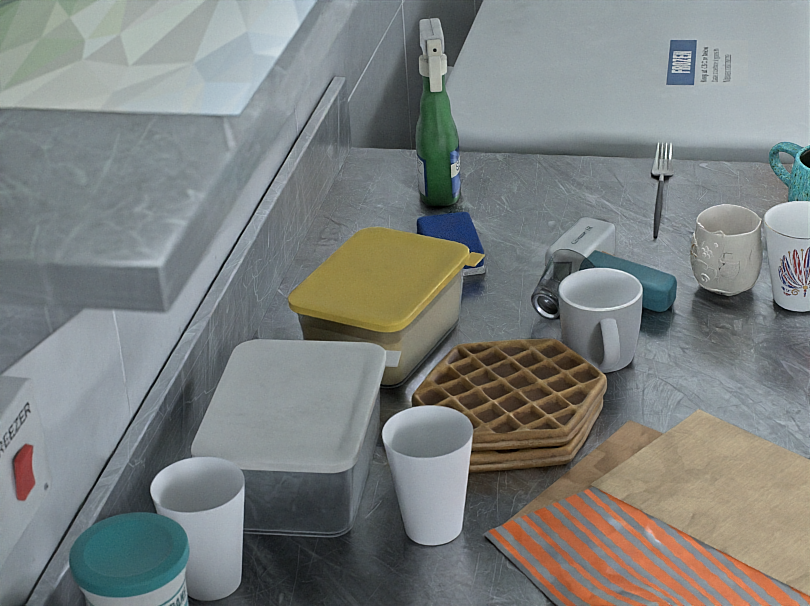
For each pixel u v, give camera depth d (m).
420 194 2.123
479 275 1.962
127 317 1.555
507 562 1.524
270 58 1.089
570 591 1.483
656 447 1.654
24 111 1.043
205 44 1.115
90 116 1.031
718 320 1.850
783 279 1.833
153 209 0.922
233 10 1.165
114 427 1.538
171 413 1.626
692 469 1.620
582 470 1.632
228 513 1.451
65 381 1.423
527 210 2.091
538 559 1.523
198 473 1.508
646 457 1.641
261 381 1.630
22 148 0.997
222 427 1.568
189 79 1.068
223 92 1.047
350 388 1.611
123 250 0.884
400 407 1.743
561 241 1.930
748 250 1.848
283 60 1.088
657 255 1.978
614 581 1.487
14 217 0.923
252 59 1.089
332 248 2.037
